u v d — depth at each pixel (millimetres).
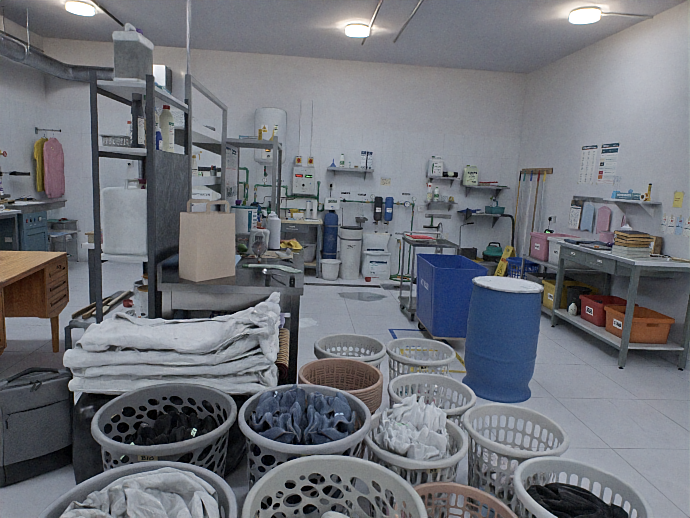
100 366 2007
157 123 2896
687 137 4028
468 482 2088
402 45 5901
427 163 7105
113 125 6694
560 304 4985
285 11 4900
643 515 1555
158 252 2468
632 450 2661
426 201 7024
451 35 5397
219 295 2366
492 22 4895
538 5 4375
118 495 1279
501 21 4851
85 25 5794
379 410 2960
